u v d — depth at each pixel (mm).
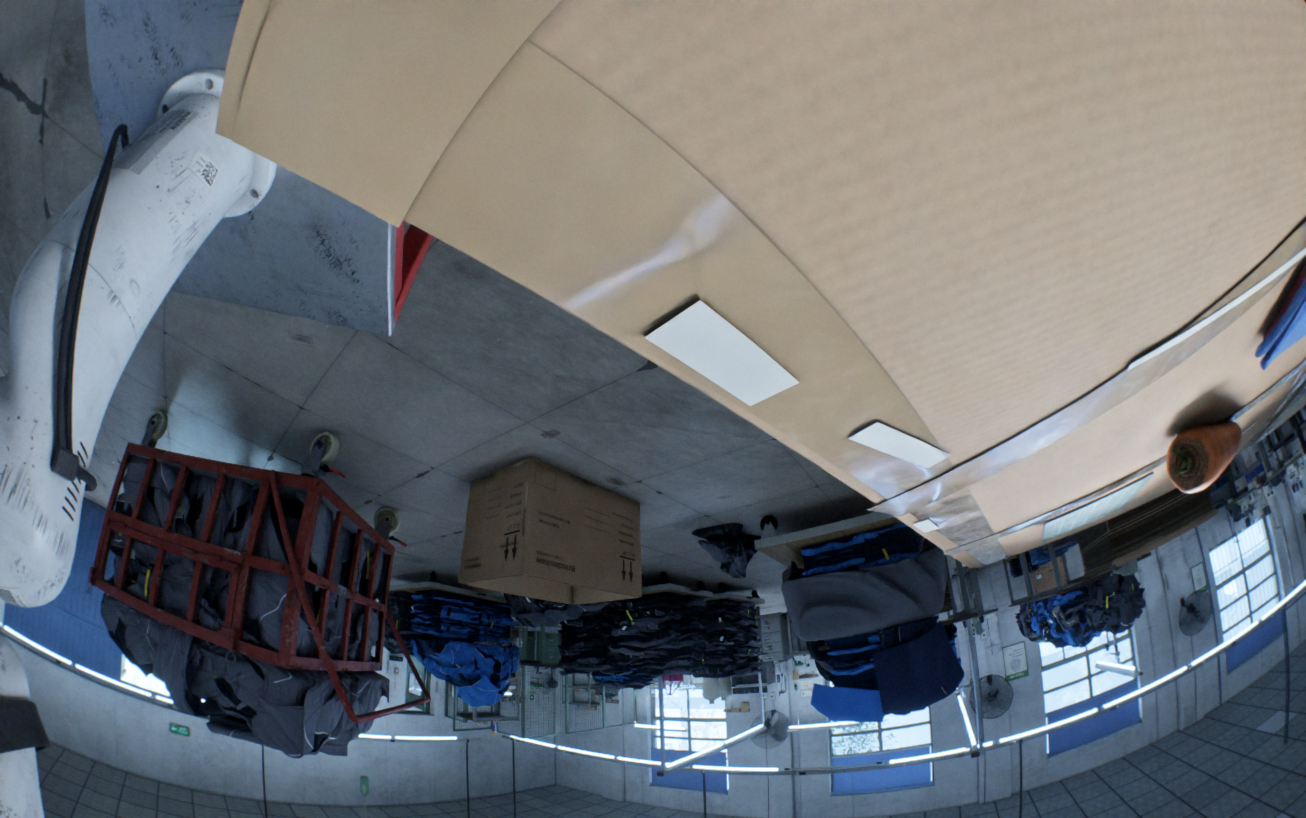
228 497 1064
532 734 8753
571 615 3061
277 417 1195
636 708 8448
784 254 97
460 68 55
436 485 1699
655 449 1455
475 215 84
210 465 1048
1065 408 161
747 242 93
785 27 52
